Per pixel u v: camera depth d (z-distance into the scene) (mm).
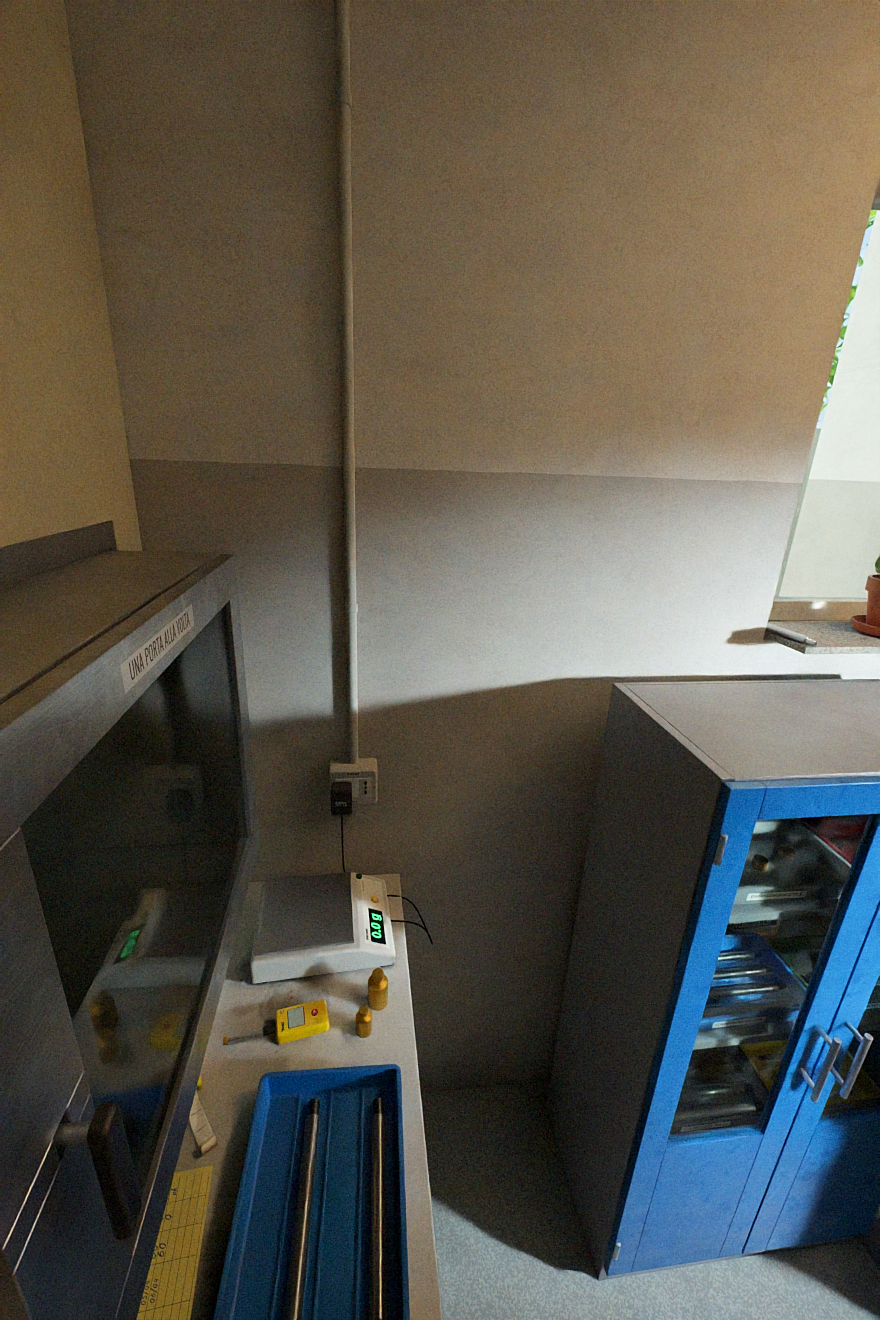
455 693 1144
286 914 1043
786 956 1194
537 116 832
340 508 990
